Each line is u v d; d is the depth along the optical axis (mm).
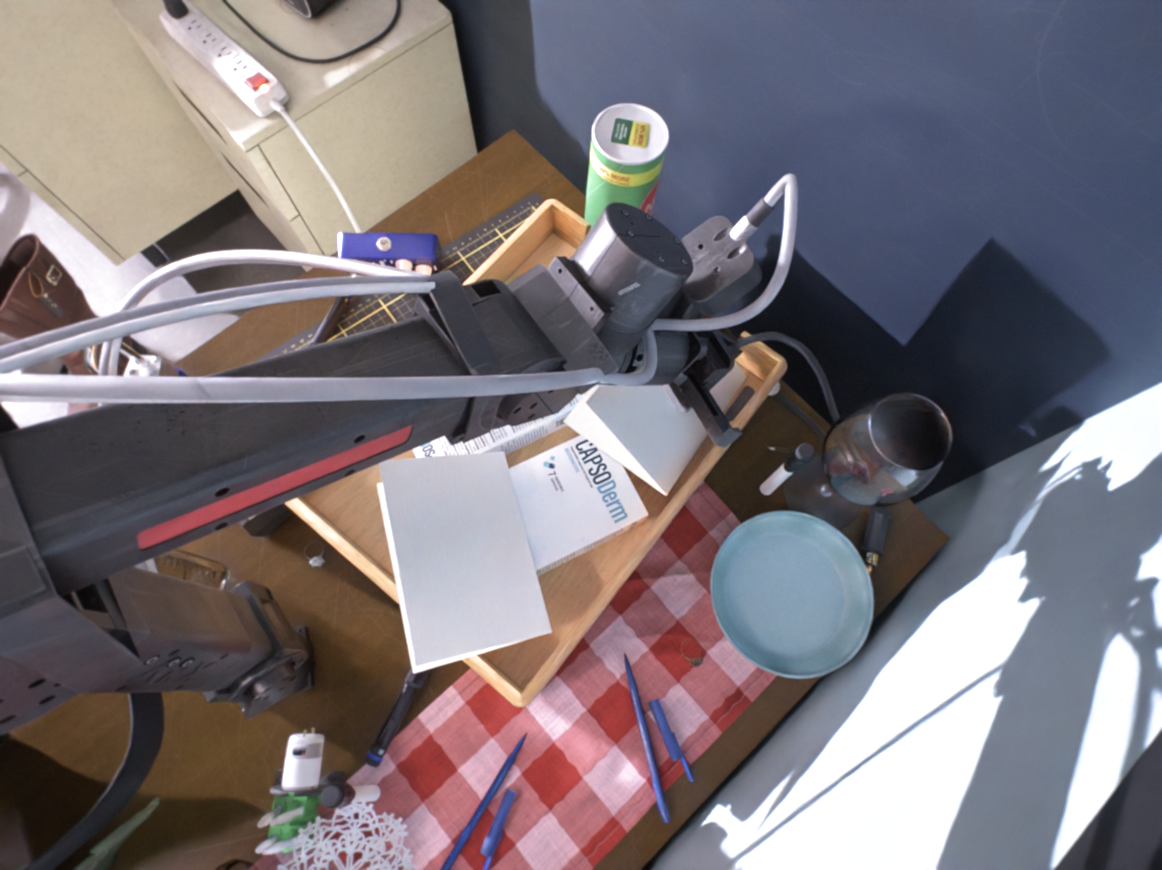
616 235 377
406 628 523
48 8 1074
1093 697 311
